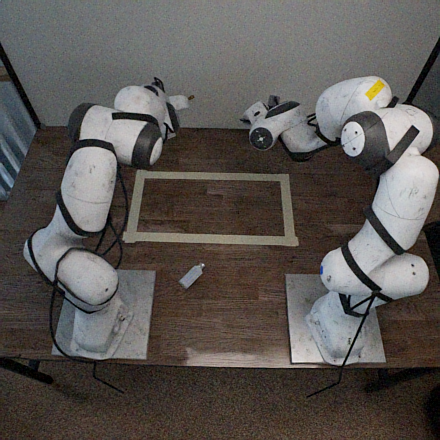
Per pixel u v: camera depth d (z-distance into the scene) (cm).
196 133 156.8
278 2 111.3
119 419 160.2
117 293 108.1
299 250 126.4
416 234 70.9
